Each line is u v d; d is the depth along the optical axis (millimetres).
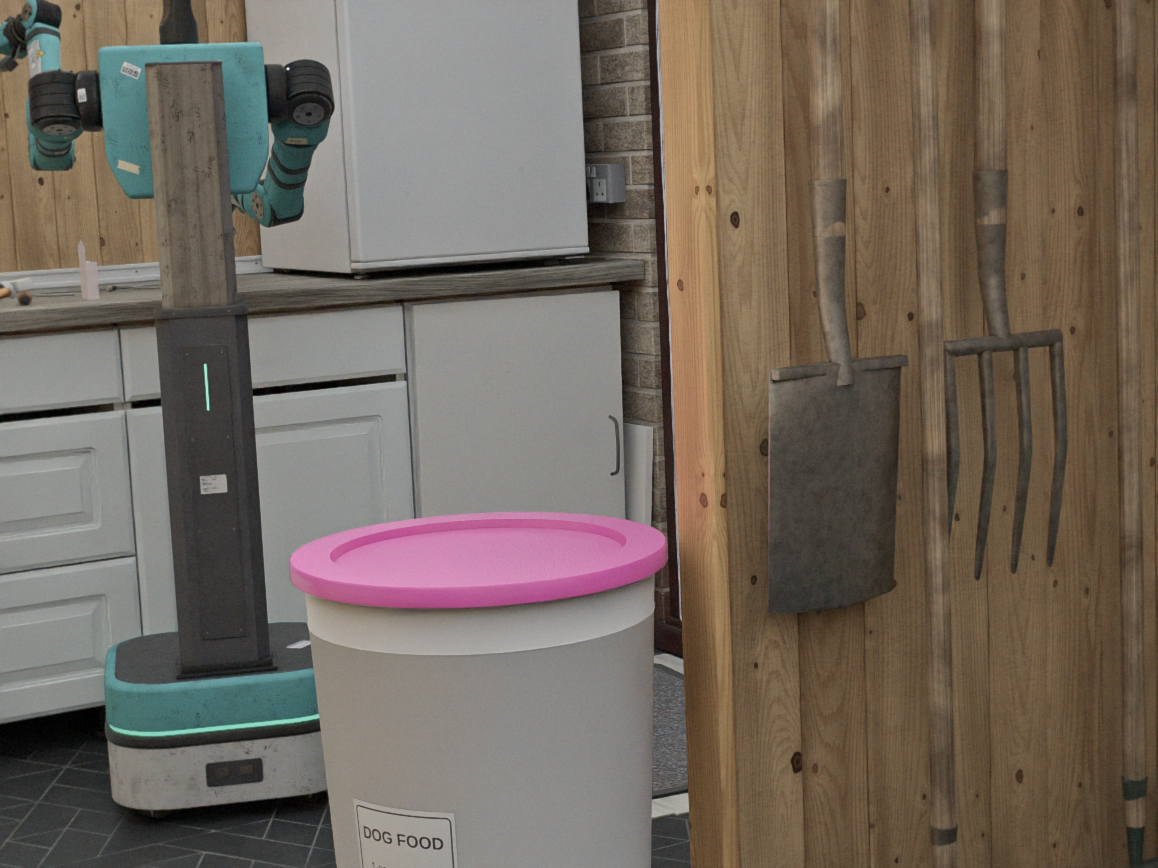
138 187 3546
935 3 2353
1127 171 2438
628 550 2251
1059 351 2403
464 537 2427
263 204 3926
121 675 3591
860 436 2262
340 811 2263
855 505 2275
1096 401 2552
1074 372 2527
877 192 2337
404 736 2161
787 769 2354
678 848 3328
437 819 2167
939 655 2322
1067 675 2574
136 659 3704
